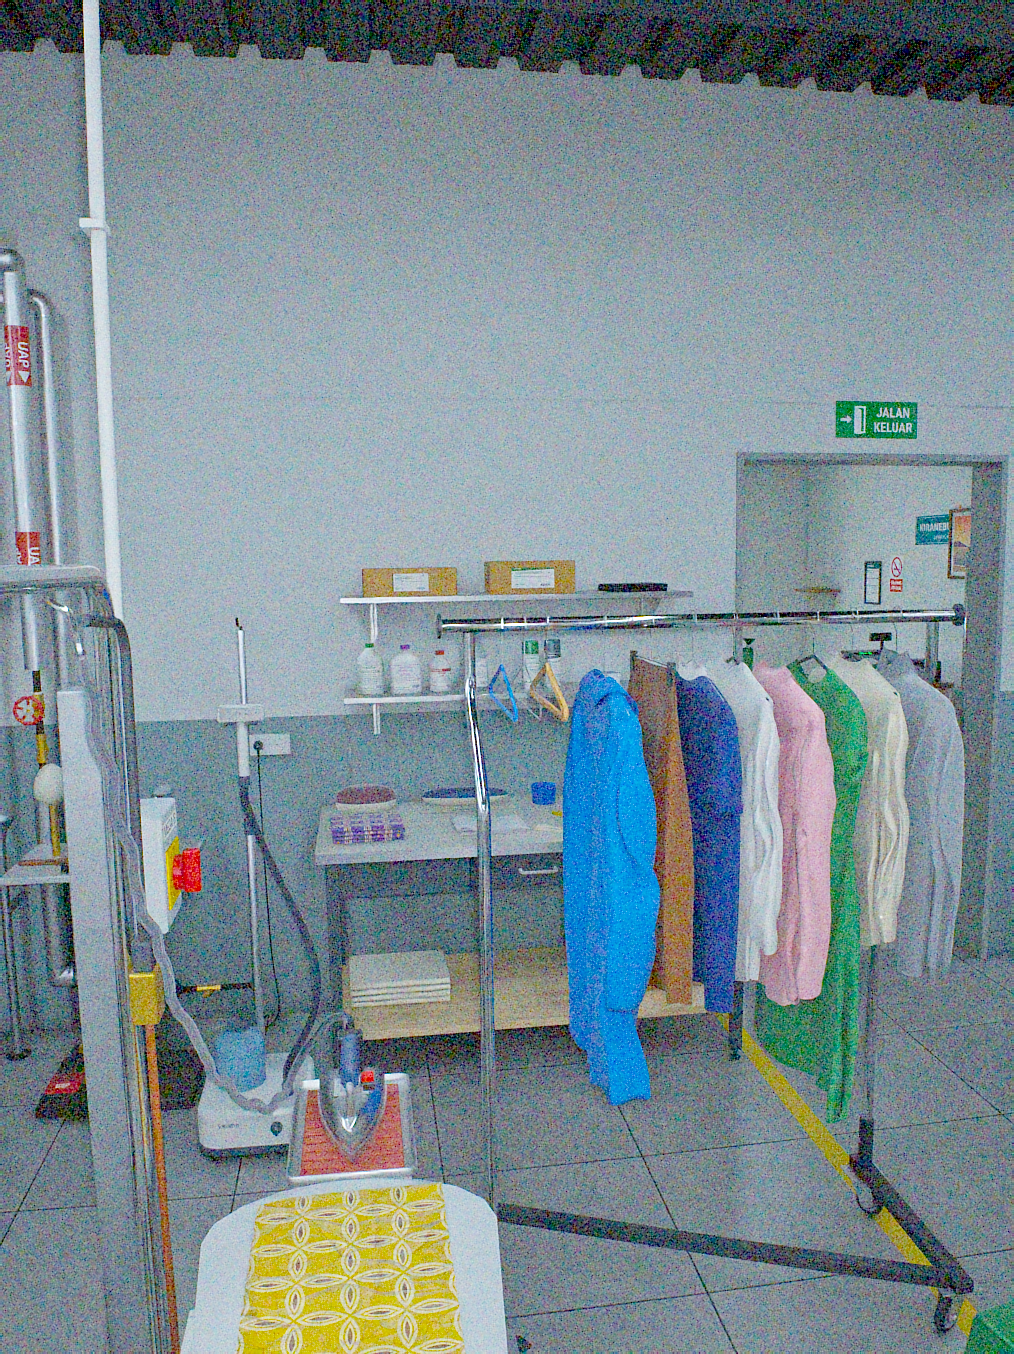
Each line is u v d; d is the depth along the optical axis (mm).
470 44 3569
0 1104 3360
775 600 8982
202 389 3742
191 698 3863
